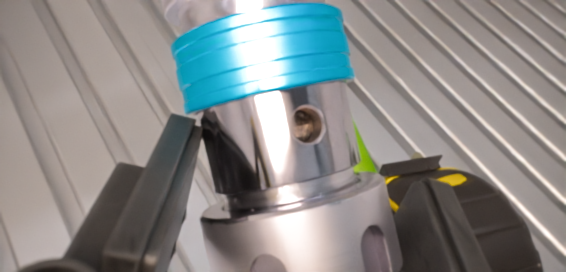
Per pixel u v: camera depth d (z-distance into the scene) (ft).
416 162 0.672
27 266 0.192
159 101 0.943
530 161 1.028
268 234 0.263
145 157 0.824
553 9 1.452
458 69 1.210
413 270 0.299
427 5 1.353
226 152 0.287
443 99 1.092
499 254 0.547
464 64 1.194
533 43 1.316
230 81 0.271
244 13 0.266
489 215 0.572
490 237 0.554
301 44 0.272
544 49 1.336
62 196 0.790
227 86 0.272
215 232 0.285
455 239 0.273
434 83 1.154
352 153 0.300
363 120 0.995
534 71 1.236
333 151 0.285
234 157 0.283
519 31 1.339
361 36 1.172
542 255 0.882
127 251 0.201
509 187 0.968
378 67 1.144
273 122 0.274
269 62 0.267
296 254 0.261
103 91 0.893
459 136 1.028
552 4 1.485
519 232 0.568
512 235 0.563
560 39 1.356
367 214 0.277
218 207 0.331
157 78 0.942
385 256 0.288
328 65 0.282
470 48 1.239
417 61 1.175
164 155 0.263
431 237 0.286
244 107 0.277
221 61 0.271
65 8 1.005
